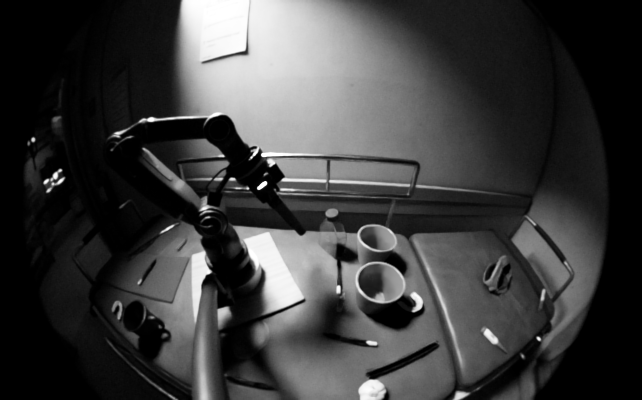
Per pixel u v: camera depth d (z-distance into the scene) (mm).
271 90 522
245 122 585
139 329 177
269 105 550
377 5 322
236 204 756
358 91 508
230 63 464
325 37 415
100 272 287
